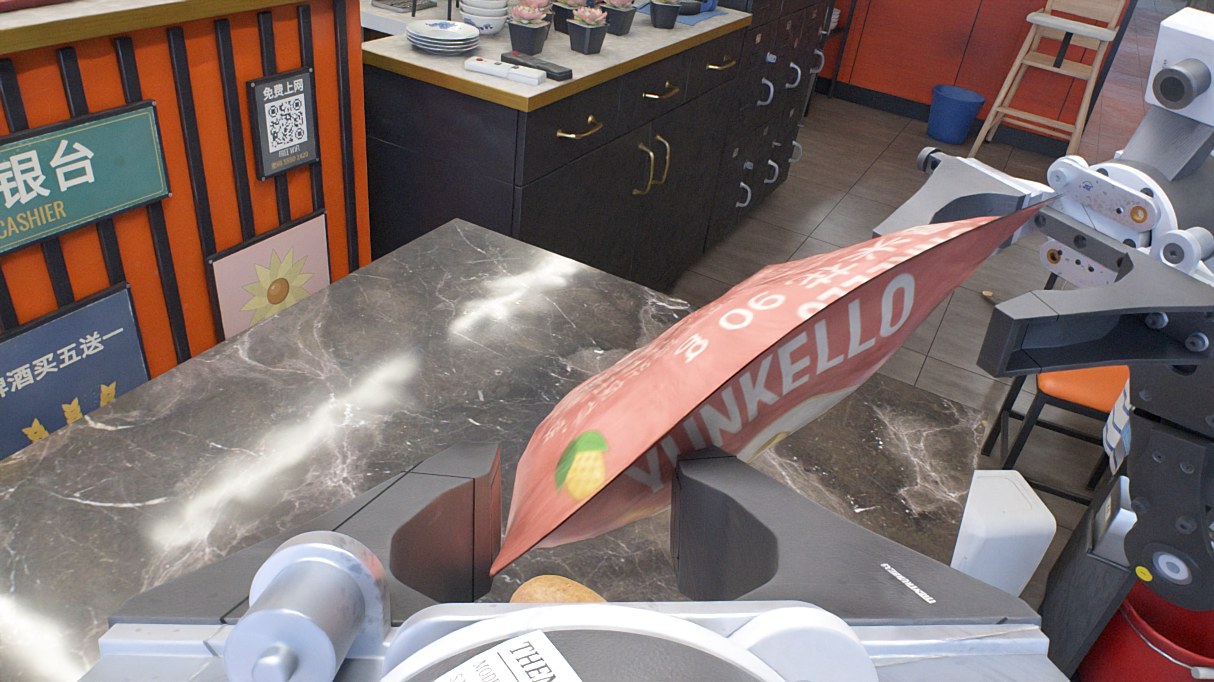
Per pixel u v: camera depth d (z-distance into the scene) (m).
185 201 1.359
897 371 2.607
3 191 1.072
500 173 1.680
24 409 1.206
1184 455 0.422
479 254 1.288
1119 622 1.455
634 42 2.007
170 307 1.393
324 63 1.519
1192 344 0.294
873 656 0.105
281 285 1.590
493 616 0.085
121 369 1.334
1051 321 0.291
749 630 0.085
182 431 0.881
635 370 0.205
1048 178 0.351
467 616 0.085
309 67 1.463
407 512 0.141
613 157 2.001
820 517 0.143
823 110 4.890
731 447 0.193
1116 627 1.463
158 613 0.105
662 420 0.172
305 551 0.099
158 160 1.262
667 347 0.204
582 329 1.147
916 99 4.931
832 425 1.035
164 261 1.350
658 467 0.175
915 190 3.971
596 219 2.041
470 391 1.002
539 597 0.689
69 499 0.783
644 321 1.184
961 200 0.342
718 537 0.157
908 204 0.335
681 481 0.167
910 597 0.115
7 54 1.039
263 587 0.100
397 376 1.008
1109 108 5.906
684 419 0.171
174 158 1.312
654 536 0.842
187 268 1.411
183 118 1.289
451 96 1.652
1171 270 0.296
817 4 3.130
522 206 1.702
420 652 0.080
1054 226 0.345
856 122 4.774
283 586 0.092
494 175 1.689
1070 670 1.403
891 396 1.105
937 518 0.916
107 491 0.798
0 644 0.650
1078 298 0.282
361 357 1.031
